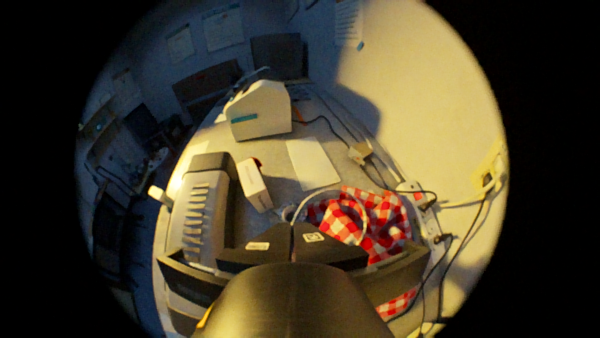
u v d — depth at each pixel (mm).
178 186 289
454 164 112
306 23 532
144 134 1242
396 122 262
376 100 313
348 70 392
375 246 118
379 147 339
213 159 233
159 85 1177
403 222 159
